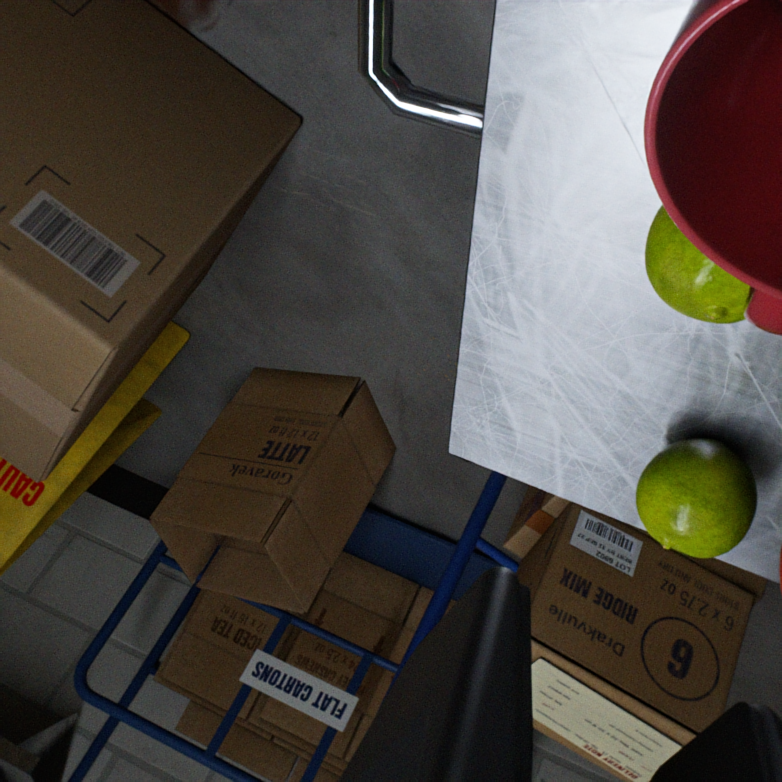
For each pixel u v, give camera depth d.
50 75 1.541
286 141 1.659
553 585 1.258
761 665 2.107
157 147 1.556
